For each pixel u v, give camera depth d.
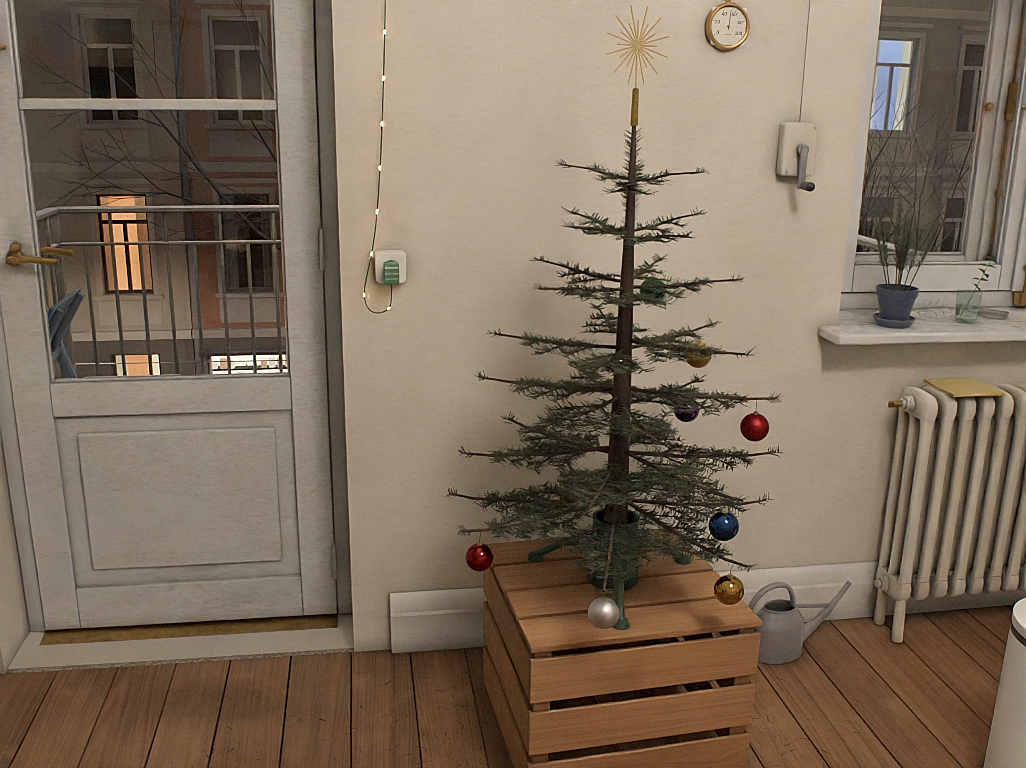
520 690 2.033
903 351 2.629
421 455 2.488
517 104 2.283
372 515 2.512
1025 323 2.630
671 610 2.057
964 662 2.596
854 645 2.677
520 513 2.107
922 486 2.559
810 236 2.493
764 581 2.741
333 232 2.495
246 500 2.646
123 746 2.202
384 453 2.470
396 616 2.580
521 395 2.486
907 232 2.498
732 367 2.560
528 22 2.235
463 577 2.604
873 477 2.725
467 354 2.433
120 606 2.668
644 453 2.107
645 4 2.266
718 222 2.443
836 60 2.376
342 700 2.396
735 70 2.343
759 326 2.540
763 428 1.989
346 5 2.162
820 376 2.609
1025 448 2.644
